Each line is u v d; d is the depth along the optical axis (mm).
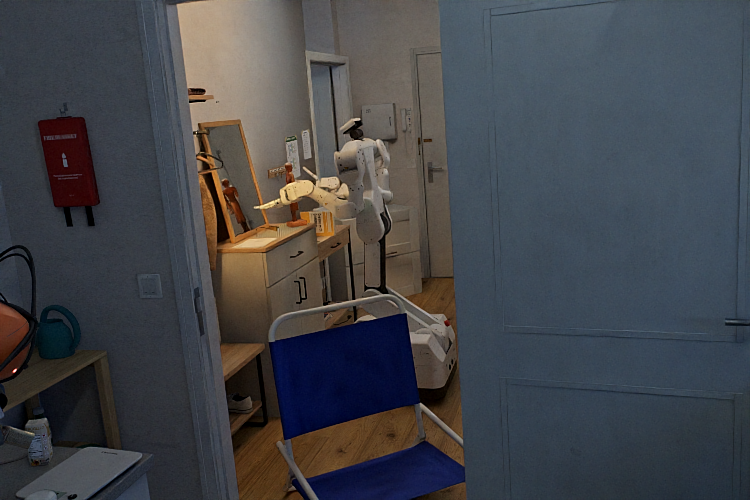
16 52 2390
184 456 2551
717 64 1708
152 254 2409
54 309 2419
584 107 1837
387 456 3036
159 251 2399
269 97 4722
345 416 3002
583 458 2039
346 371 3011
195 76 3815
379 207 3993
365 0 6348
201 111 3869
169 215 2342
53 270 2538
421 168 6516
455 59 1930
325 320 4865
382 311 4022
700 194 1782
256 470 3344
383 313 4023
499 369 2074
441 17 1920
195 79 3815
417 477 2815
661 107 1772
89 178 2369
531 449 2090
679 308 1858
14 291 2571
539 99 1873
